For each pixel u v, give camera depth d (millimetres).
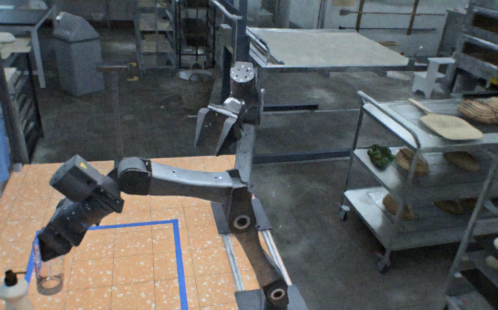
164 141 4026
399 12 6791
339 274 2629
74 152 3721
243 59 3574
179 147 3941
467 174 2656
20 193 1620
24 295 1067
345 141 4309
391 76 6421
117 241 1422
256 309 1178
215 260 1375
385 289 2545
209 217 1573
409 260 2789
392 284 2586
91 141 3922
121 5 7694
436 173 2639
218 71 6032
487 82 6138
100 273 1290
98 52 4831
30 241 1392
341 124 4682
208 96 4732
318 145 4185
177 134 4176
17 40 3503
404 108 2685
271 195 3347
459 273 2249
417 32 7051
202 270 1332
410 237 2596
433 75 5491
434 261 2798
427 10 6904
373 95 5603
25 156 3164
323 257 2755
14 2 5513
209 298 1235
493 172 1949
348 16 6596
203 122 1132
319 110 4986
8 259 1314
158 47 5446
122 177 819
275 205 3231
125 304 1194
